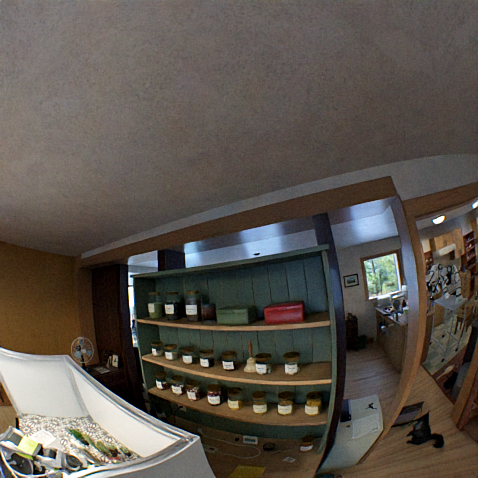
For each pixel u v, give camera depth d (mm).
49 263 1897
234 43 293
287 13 191
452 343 873
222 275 1063
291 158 767
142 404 1515
